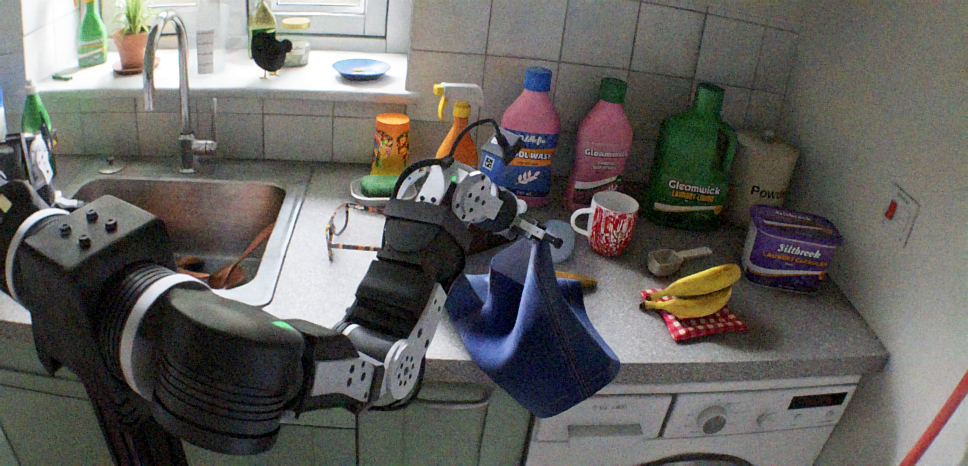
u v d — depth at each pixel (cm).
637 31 131.7
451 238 70.5
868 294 108.3
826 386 104.5
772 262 112.0
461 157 128.0
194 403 41.2
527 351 86.7
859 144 112.5
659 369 94.7
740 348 98.5
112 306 44.6
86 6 132.4
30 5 117.8
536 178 128.9
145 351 44.3
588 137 123.6
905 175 98.4
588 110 139.9
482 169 79.3
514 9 128.0
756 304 109.9
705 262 120.7
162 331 42.6
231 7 150.0
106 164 128.1
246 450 42.9
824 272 112.1
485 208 75.9
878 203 106.4
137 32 133.4
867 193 109.9
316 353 51.9
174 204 129.2
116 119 131.0
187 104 123.5
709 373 96.2
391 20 156.0
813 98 128.7
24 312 84.6
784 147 130.6
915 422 90.3
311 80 136.1
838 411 107.8
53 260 43.2
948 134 86.5
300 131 137.2
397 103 134.1
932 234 90.8
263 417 43.7
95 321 44.6
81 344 45.1
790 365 97.4
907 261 97.3
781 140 134.9
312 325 55.9
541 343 86.6
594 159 125.6
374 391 60.2
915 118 95.1
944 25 85.0
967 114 81.5
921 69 92.5
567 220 129.0
